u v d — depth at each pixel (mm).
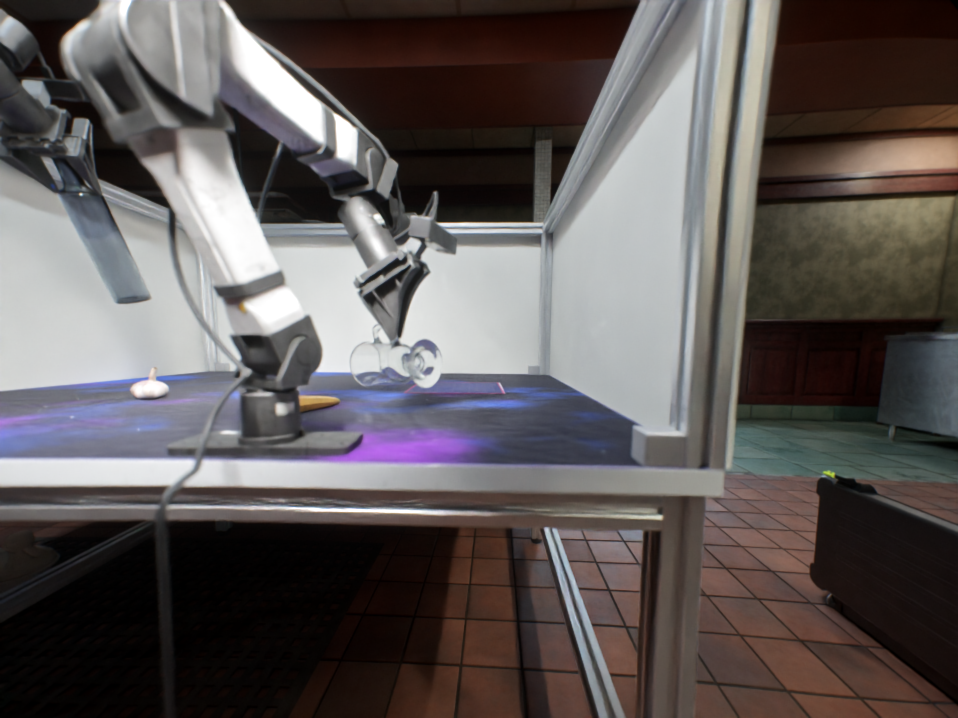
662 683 407
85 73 305
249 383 417
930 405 2934
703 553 1462
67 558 1429
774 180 3782
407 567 1357
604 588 1246
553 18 2019
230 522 1598
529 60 2046
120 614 1143
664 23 494
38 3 2048
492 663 955
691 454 369
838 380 4019
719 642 1035
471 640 1027
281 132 431
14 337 937
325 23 2086
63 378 1034
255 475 390
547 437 493
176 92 300
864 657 1010
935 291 3878
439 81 2196
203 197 338
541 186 2716
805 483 2221
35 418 600
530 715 828
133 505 412
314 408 671
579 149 843
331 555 1430
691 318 362
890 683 938
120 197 1144
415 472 382
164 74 293
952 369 2808
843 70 2166
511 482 380
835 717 850
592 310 853
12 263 934
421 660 963
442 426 555
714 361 364
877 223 3838
